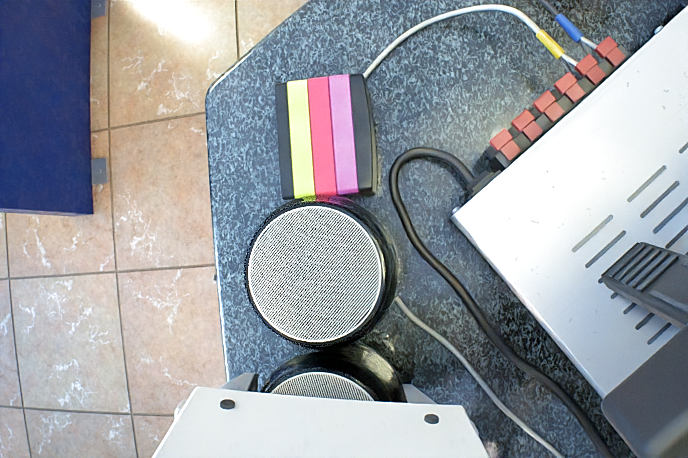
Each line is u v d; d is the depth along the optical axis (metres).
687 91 0.237
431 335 0.318
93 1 1.181
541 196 0.247
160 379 1.124
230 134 0.343
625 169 0.241
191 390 1.112
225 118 0.344
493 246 0.250
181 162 1.131
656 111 0.239
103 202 1.160
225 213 0.341
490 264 0.296
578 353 0.242
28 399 1.182
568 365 0.305
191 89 1.133
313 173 0.306
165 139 1.139
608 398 0.133
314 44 0.336
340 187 0.303
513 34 0.316
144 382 1.131
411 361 0.320
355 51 0.331
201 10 1.137
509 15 0.317
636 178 0.240
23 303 1.190
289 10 1.103
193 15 1.139
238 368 0.337
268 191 0.337
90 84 1.177
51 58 1.033
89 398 1.153
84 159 1.139
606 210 0.242
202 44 1.133
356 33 0.332
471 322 0.315
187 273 1.120
